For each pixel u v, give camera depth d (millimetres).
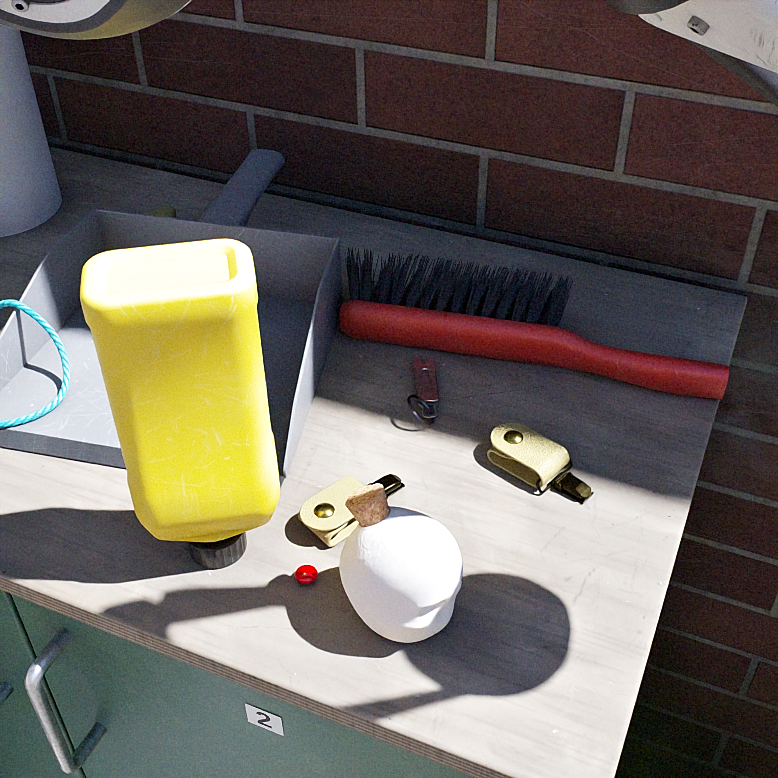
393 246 856
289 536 605
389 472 646
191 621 557
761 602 1009
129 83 935
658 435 670
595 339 752
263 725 595
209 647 544
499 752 494
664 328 761
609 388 708
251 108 895
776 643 1035
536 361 723
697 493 956
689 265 812
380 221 888
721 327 761
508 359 728
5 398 704
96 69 941
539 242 857
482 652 539
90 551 598
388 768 565
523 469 643
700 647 1087
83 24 234
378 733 514
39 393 708
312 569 577
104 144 995
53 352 744
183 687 609
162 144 964
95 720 699
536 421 682
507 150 816
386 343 751
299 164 911
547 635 547
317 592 572
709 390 686
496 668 532
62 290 759
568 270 824
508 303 732
